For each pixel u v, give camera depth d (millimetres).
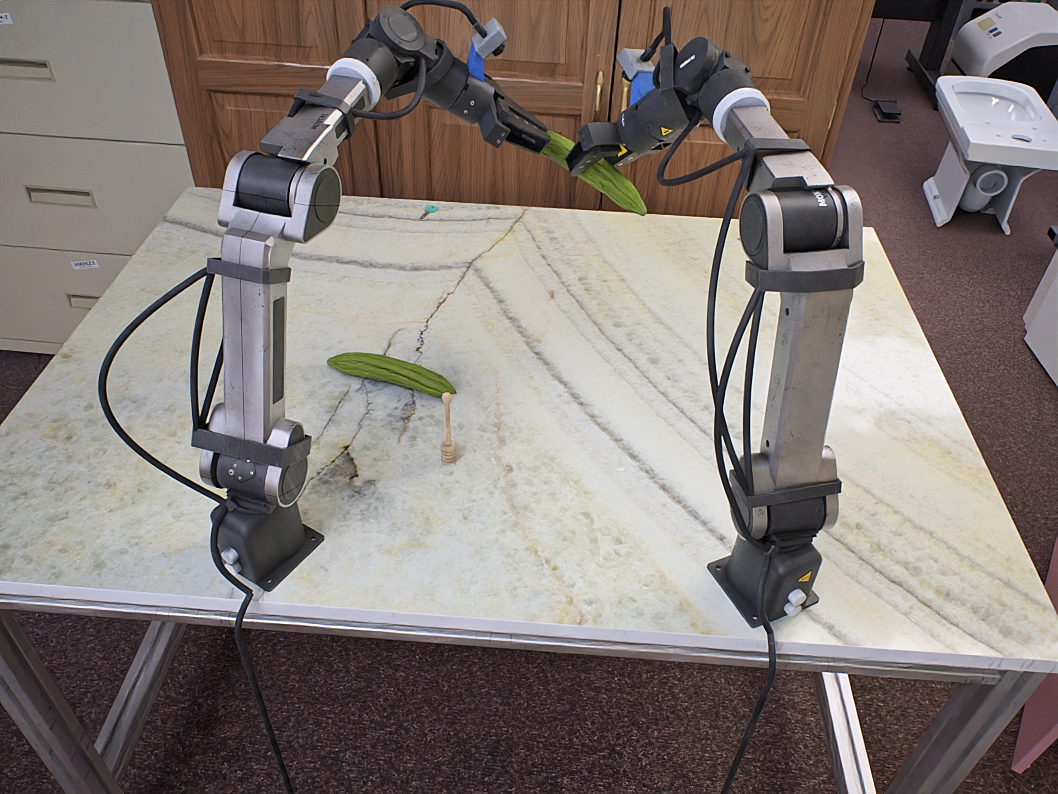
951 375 2516
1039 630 910
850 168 3543
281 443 849
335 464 1065
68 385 1162
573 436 1116
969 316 2751
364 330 1276
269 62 1700
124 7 1779
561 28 1600
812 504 845
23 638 1085
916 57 4320
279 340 826
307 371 1200
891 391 1205
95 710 1647
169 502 1009
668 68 931
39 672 1126
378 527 990
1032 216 3277
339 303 1327
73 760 1224
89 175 2050
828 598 933
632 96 1014
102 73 1878
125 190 2067
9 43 1855
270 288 789
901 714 1691
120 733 1384
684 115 956
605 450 1098
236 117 1784
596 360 1239
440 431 1116
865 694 1722
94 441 1082
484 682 1718
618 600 923
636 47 1608
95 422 1109
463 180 1825
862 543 994
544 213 1562
